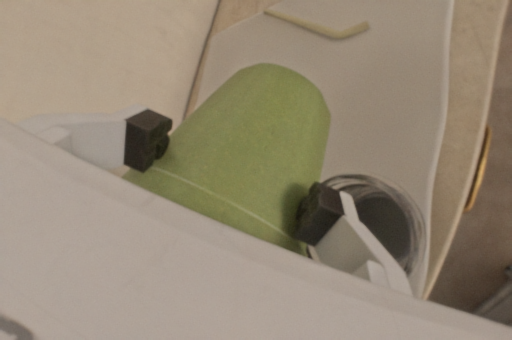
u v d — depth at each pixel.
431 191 0.178
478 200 0.726
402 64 0.206
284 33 0.322
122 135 0.070
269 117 0.097
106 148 0.068
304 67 0.290
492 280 0.648
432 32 0.186
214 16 0.485
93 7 0.328
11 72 0.278
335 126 0.250
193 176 0.079
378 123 0.218
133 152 0.074
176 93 0.478
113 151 0.071
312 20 0.289
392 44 0.214
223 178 0.079
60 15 0.300
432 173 0.179
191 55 0.477
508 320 0.515
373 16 0.230
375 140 0.218
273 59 0.330
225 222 0.071
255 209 0.078
